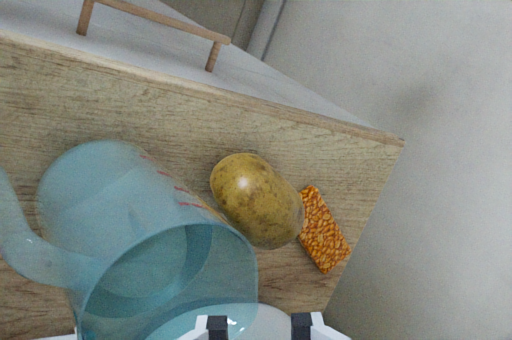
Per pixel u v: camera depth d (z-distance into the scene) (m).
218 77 0.567
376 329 1.078
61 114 0.411
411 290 1.026
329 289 0.691
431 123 1.026
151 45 0.588
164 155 0.474
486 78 0.952
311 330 0.263
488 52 0.954
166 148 0.472
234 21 1.409
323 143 0.566
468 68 0.980
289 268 0.631
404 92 1.078
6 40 0.370
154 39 0.633
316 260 0.627
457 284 0.958
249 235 0.485
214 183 0.476
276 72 0.788
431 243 1.003
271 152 0.535
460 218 0.965
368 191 0.641
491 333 0.906
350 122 0.600
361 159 0.608
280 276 0.629
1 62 0.375
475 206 0.946
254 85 0.608
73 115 0.416
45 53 0.386
